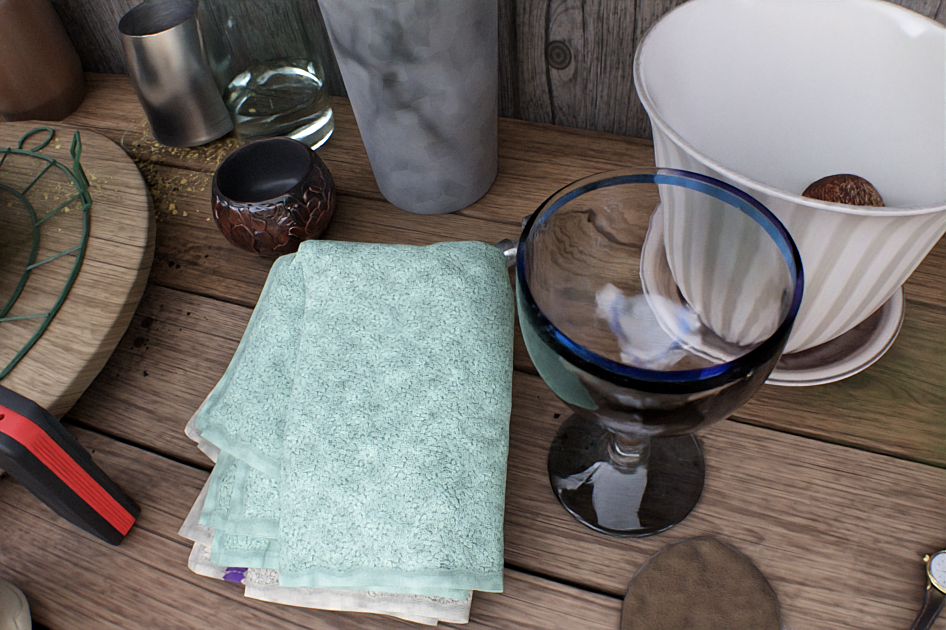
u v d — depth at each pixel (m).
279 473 0.377
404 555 0.345
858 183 0.387
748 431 0.421
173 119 0.593
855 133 0.429
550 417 0.440
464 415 0.380
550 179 0.567
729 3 0.401
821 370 0.410
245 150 0.532
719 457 0.413
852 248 0.318
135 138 0.656
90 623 0.383
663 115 0.396
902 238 0.312
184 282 0.536
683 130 0.431
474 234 0.538
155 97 0.578
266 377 0.409
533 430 0.436
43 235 0.525
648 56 0.371
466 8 0.426
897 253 0.324
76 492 0.363
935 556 0.358
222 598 0.388
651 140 0.586
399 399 0.381
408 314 0.412
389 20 0.416
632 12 0.511
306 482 0.364
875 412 0.420
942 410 0.416
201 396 0.472
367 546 0.351
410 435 0.369
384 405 0.379
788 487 0.398
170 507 0.424
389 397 0.382
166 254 0.556
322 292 0.425
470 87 0.472
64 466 0.351
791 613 0.356
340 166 0.600
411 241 0.539
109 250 0.506
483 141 0.518
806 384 0.405
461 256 0.422
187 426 0.452
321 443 0.369
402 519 0.350
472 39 0.446
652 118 0.334
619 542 0.389
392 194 0.549
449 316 0.407
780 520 0.387
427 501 0.353
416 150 0.500
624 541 0.389
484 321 0.408
